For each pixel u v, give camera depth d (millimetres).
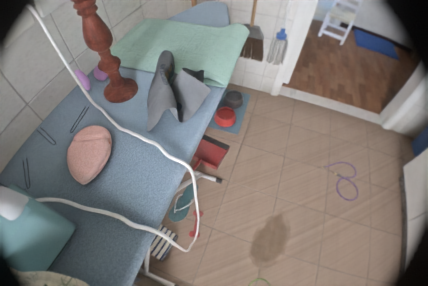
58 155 351
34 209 224
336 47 2105
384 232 1071
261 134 1458
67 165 340
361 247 1036
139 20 615
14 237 203
